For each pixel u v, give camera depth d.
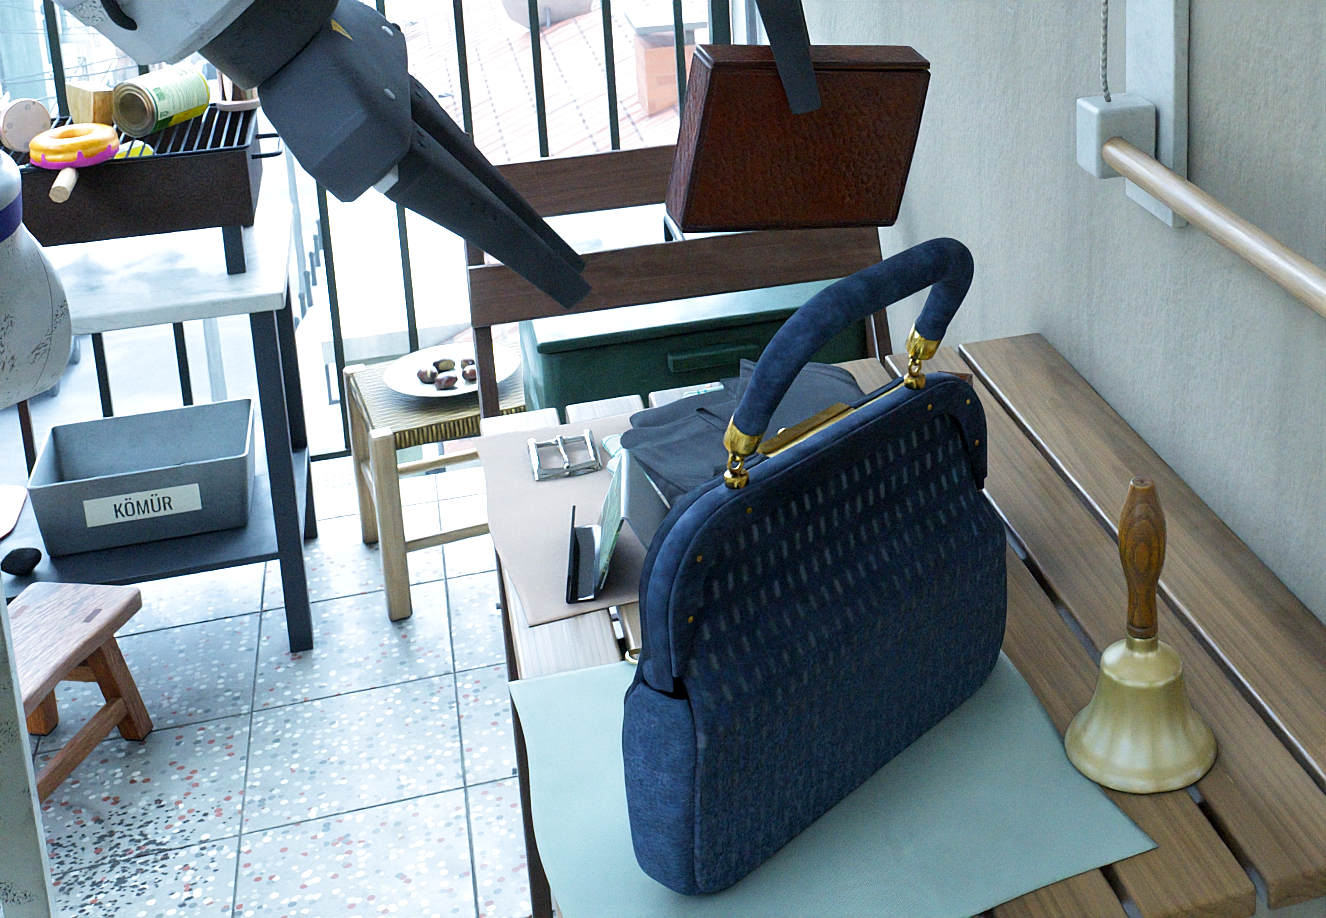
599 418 1.380
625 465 1.179
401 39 0.817
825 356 2.037
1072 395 1.403
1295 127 1.058
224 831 2.036
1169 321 1.263
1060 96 1.429
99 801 2.093
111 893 1.939
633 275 1.784
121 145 2.386
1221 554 1.162
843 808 0.922
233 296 2.248
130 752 2.183
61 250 2.428
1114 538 1.198
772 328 2.009
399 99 0.742
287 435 2.321
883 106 0.946
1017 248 1.566
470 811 2.062
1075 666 1.042
